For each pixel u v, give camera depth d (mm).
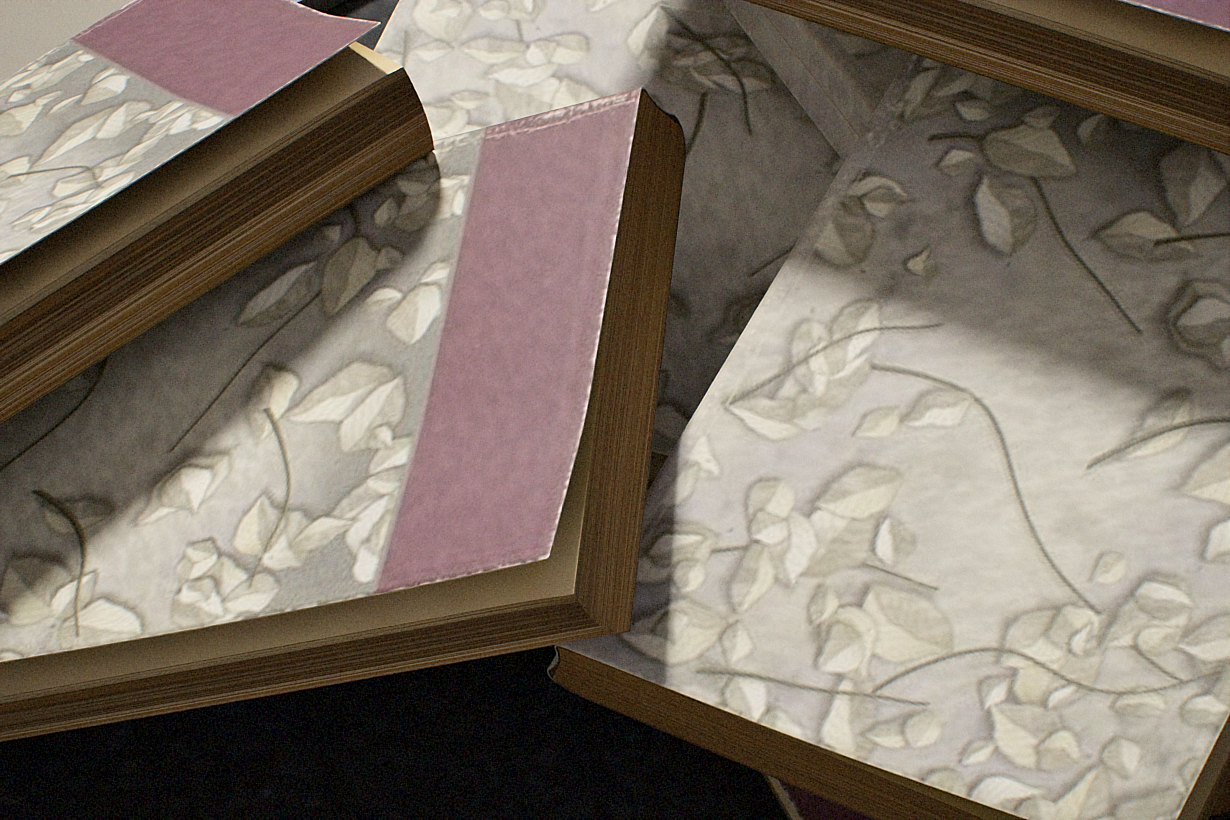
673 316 583
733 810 598
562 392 503
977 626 498
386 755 593
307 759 589
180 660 507
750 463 525
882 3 532
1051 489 509
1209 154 540
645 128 544
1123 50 508
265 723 594
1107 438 512
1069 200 541
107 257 530
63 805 570
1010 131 551
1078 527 504
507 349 516
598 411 502
